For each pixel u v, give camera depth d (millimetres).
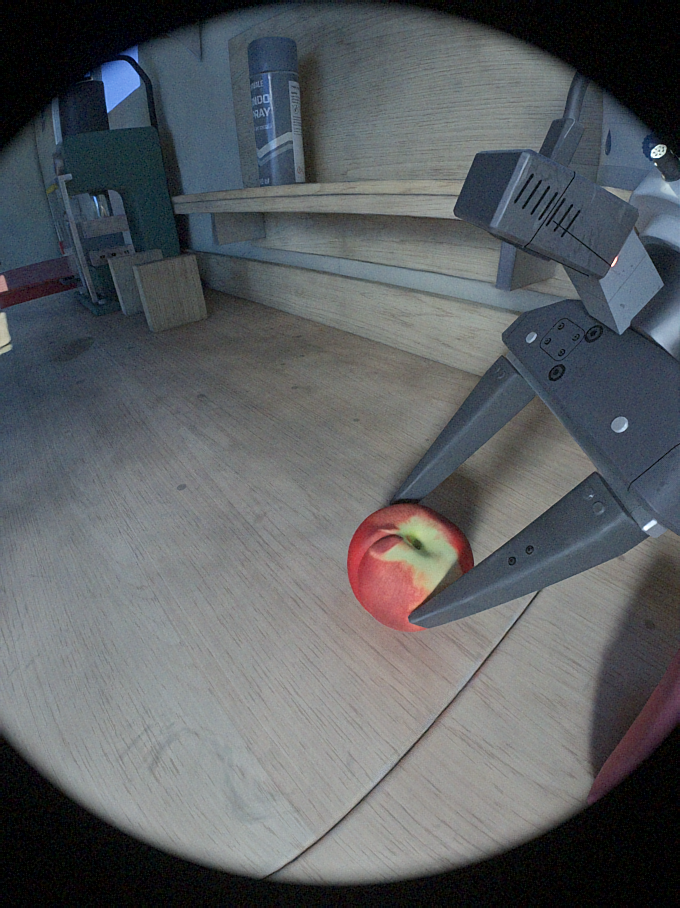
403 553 201
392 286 559
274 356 591
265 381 520
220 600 251
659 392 113
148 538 297
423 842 141
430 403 452
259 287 820
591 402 135
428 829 145
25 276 1354
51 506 330
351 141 493
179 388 514
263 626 235
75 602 249
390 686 202
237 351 615
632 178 217
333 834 146
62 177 724
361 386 496
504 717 184
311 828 148
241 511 318
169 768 169
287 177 500
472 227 427
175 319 732
